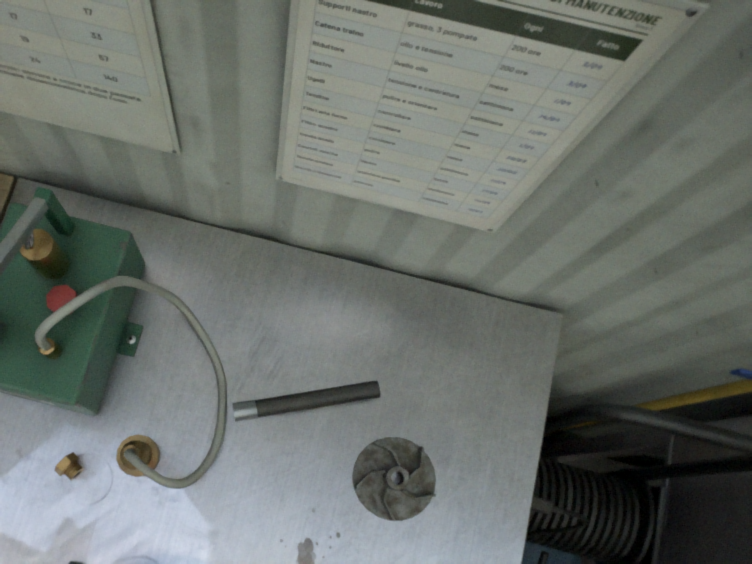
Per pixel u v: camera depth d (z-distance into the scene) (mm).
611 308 756
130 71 535
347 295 801
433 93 465
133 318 790
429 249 728
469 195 586
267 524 741
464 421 770
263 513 744
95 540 735
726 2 350
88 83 569
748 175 481
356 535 741
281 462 757
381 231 732
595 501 965
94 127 644
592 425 1373
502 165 528
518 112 461
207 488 749
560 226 607
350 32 428
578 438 1520
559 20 375
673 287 666
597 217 576
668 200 528
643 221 571
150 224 816
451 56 425
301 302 798
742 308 685
